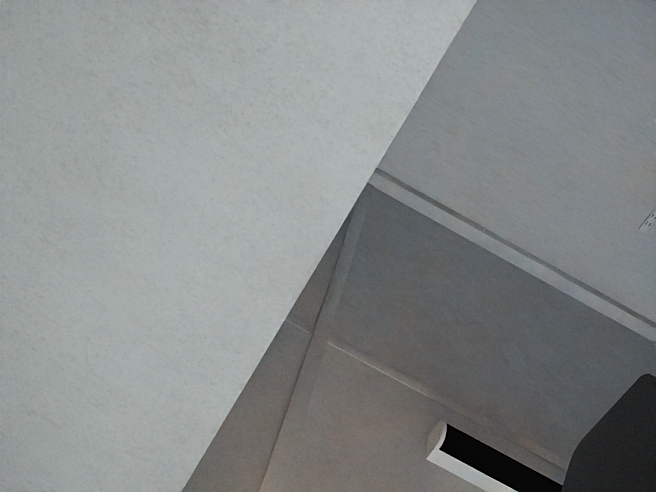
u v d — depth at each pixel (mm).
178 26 656
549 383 2313
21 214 759
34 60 689
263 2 637
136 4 654
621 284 2912
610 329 2840
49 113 709
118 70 681
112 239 755
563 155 2740
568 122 2689
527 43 2600
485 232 2868
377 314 2162
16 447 893
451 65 2668
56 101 703
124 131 705
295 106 670
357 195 696
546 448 2035
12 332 823
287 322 1932
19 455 897
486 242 2870
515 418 2077
